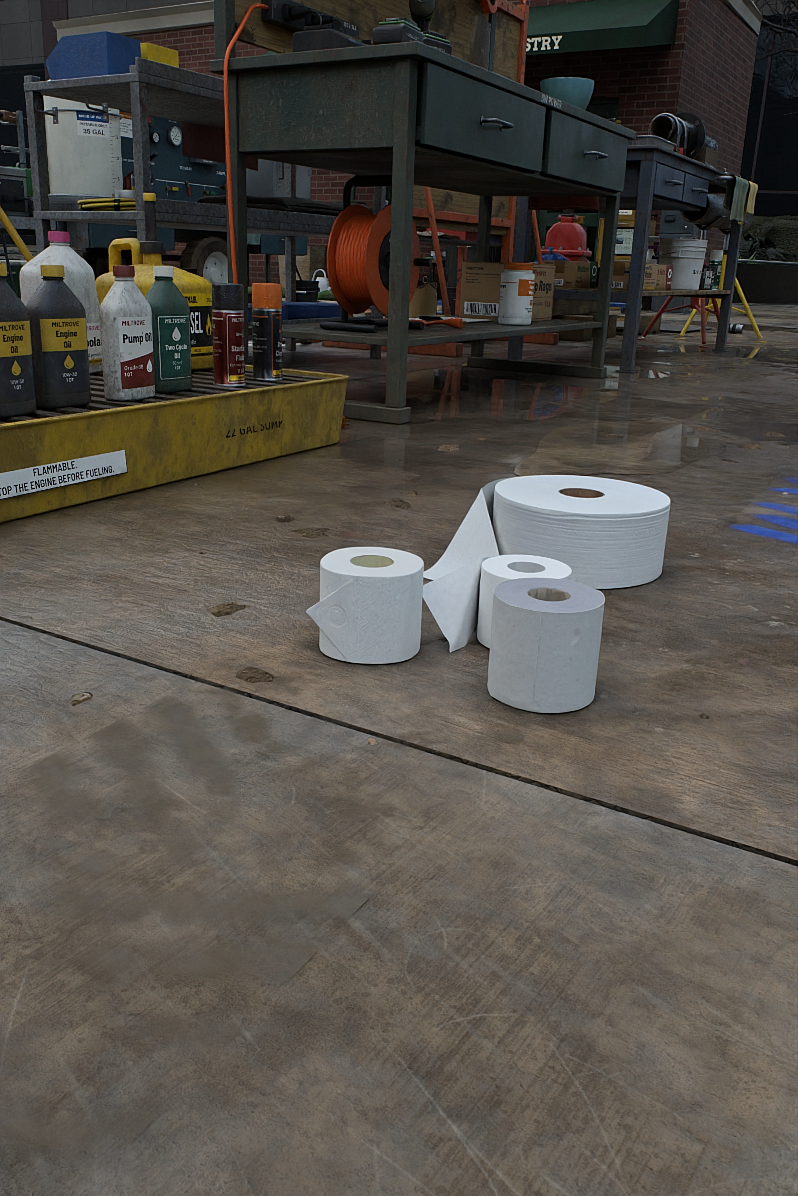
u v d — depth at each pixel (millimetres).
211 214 3198
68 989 550
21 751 810
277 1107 478
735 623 1167
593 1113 481
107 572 1272
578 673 905
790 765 831
